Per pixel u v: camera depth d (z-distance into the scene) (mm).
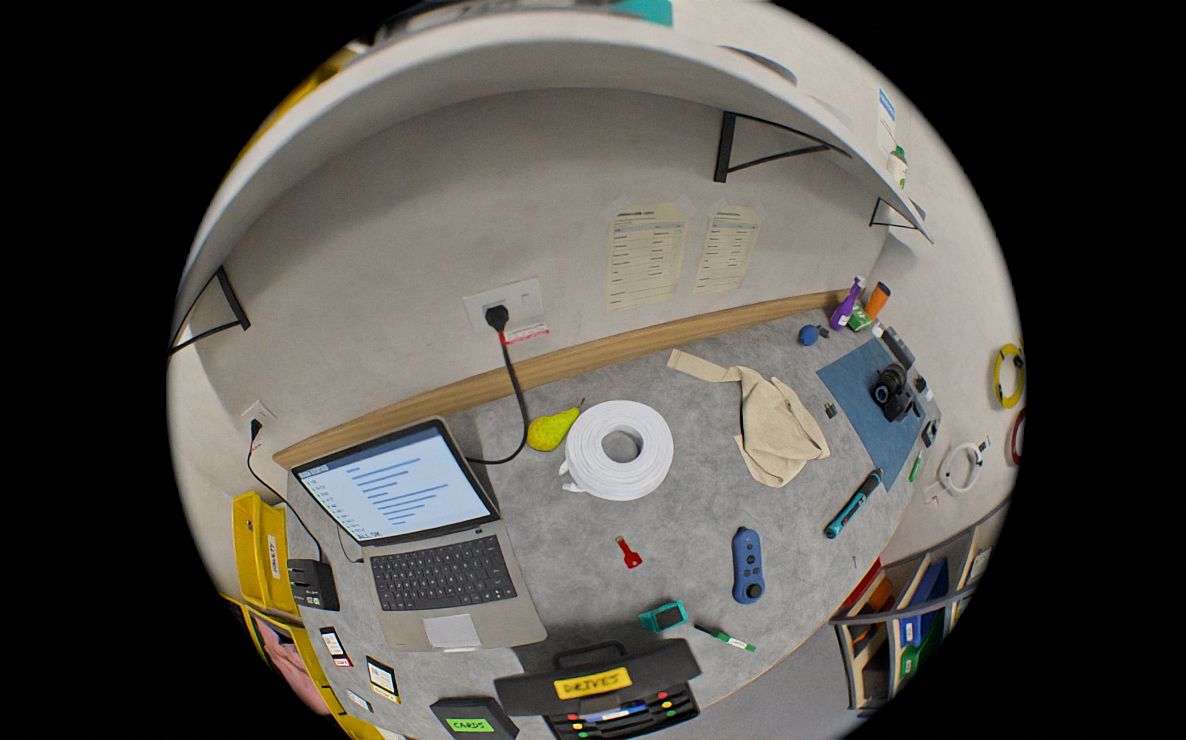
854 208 458
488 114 192
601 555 402
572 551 405
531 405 558
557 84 163
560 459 496
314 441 409
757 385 546
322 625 214
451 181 246
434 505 360
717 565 383
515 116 207
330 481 275
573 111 222
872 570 830
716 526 423
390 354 397
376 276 291
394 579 330
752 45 107
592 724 187
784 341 680
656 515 439
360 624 259
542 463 491
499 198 292
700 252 478
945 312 424
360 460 283
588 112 228
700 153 309
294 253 183
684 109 240
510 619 321
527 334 391
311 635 176
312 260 211
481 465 484
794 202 421
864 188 392
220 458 218
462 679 244
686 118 254
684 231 428
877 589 710
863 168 154
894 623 322
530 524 428
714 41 119
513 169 267
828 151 203
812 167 342
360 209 209
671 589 365
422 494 343
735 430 528
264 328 210
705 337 665
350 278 269
